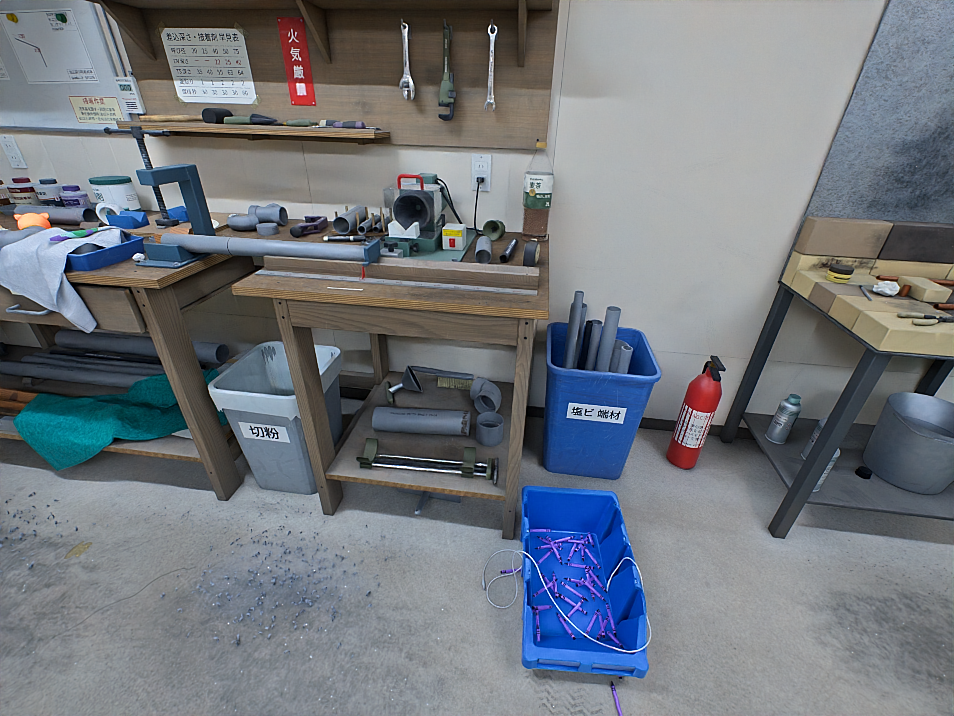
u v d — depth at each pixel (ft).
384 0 3.912
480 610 3.994
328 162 5.127
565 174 4.838
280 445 4.704
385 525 4.783
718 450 6.011
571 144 4.681
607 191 4.866
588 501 4.497
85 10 4.651
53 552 4.392
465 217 5.228
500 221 4.840
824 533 4.843
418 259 3.797
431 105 4.633
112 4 4.252
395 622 3.880
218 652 3.630
